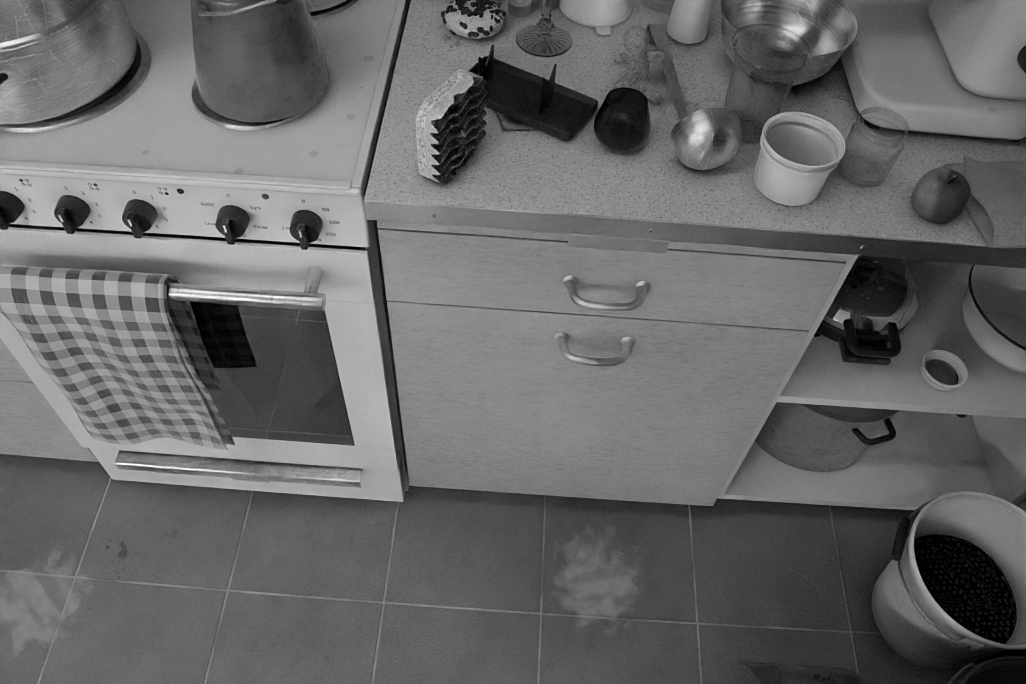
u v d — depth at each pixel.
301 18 0.955
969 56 1.018
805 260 1.040
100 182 0.973
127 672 1.475
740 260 1.046
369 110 1.041
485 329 1.191
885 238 0.952
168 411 1.232
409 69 1.094
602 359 1.167
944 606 1.491
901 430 1.717
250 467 1.515
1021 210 0.940
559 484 1.570
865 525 1.715
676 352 1.211
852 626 1.587
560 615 1.579
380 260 1.133
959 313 1.453
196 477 1.610
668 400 1.316
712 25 1.189
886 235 0.954
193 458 1.520
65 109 0.988
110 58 1.003
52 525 1.632
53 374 1.140
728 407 1.323
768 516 1.718
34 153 0.971
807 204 0.978
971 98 1.037
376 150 0.998
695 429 1.383
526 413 1.370
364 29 1.144
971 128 1.041
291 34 0.946
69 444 1.553
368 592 1.586
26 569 1.576
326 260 1.057
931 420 1.735
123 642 1.506
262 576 1.594
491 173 0.983
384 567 1.617
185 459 1.518
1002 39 0.971
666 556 1.657
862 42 1.097
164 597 1.560
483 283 1.109
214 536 1.637
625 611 1.587
